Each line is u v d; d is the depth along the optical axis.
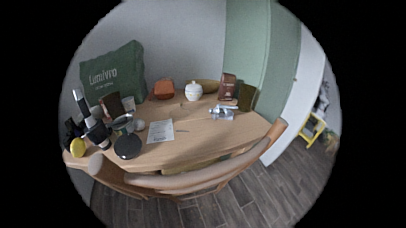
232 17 0.348
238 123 0.307
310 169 0.599
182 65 0.577
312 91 0.313
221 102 0.458
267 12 0.148
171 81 0.421
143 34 0.351
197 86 0.417
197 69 0.628
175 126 0.282
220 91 0.441
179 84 0.654
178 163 0.187
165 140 0.229
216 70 0.671
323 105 0.587
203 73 0.660
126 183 0.089
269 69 0.325
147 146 0.206
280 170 0.760
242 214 0.458
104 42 0.250
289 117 0.561
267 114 0.547
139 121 0.233
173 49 0.487
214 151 0.208
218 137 0.248
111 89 0.288
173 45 0.471
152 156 0.184
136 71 0.329
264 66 0.320
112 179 0.068
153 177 0.100
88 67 0.181
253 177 0.761
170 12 0.308
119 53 0.240
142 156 0.179
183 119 0.316
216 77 0.707
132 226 0.275
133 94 0.371
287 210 0.334
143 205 0.482
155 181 0.096
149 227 0.324
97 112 0.255
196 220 0.445
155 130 0.259
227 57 0.568
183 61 0.561
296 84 0.439
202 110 0.376
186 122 0.302
